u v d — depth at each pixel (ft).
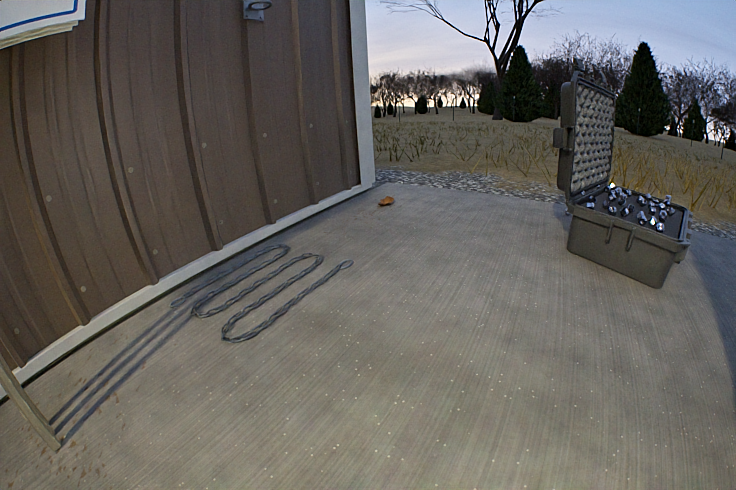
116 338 1.397
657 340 1.204
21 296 0.854
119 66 1.237
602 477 0.666
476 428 0.994
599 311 1.536
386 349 1.450
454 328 1.565
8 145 0.665
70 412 0.785
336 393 1.199
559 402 1.033
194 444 0.877
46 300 1.037
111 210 1.465
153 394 1.070
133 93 1.403
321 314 1.732
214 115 2.060
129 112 1.424
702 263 1.820
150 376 1.173
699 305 1.352
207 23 1.707
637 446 0.722
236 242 2.469
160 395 1.075
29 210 0.893
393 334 1.552
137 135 1.528
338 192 3.768
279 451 0.915
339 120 3.466
